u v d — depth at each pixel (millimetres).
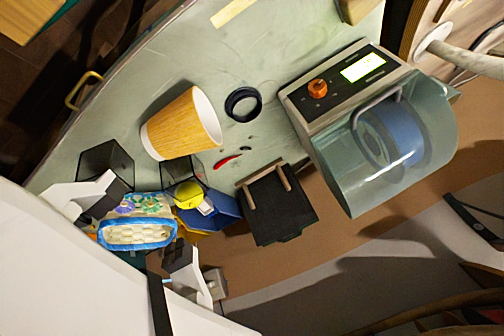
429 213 479
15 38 255
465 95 529
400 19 333
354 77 289
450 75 463
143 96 281
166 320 53
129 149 355
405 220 506
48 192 50
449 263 419
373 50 288
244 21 241
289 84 363
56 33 659
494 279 338
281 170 565
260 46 281
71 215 54
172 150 287
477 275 371
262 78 332
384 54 275
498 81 506
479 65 279
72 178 350
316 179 681
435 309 351
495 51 404
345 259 548
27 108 822
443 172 494
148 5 701
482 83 520
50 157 291
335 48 321
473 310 308
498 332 259
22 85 748
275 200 555
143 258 811
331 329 489
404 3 309
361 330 400
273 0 227
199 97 315
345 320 483
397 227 510
